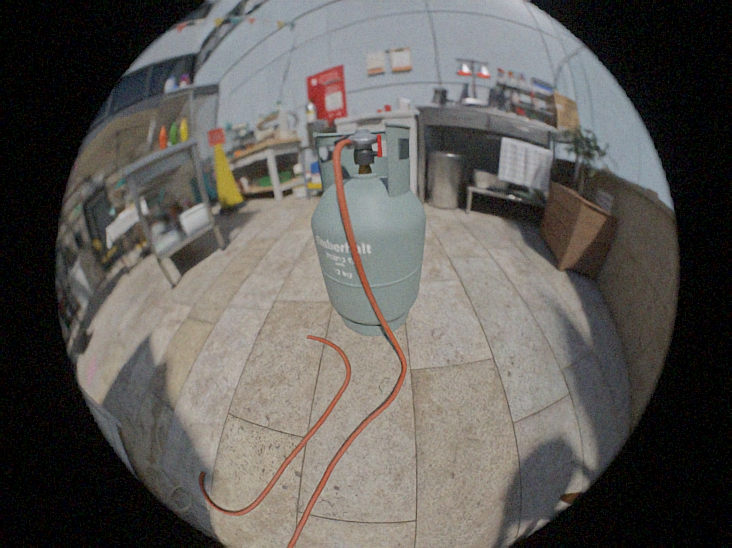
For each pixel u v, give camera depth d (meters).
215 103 2.398
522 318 0.572
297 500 0.185
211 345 0.557
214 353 0.529
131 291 0.866
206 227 1.053
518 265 0.839
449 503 0.161
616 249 0.410
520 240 1.063
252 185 2.443
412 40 0.982
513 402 0.343
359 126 1.383
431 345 0.553
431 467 0.260
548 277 0.730
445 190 1.443
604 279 0.519
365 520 0.149
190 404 0.340
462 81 1.136
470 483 0.195
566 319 0.504
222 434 0.296
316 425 0.361
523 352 0.461
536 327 0.523
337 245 0.396
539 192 1.077
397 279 0.447
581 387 0.264
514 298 0.661
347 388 0.461
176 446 0.184
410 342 0.571
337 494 0.214
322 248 0.436
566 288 0.642
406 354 0.538
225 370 0.480
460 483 0.203
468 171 1.713
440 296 0.724
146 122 0.852
